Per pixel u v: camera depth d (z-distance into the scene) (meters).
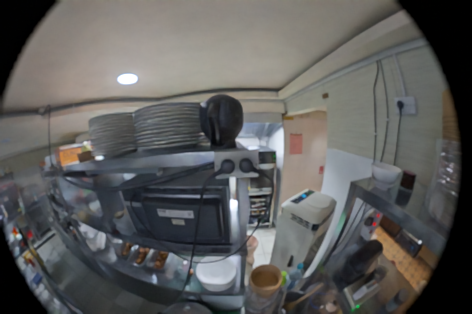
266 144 2.628
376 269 0.137
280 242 0.801
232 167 0.321
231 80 1.282
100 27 0.176
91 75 0.487
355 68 0.396
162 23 0.345
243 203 0.427
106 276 0.696
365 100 0.418
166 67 0.818
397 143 0.242
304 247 0.605
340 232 0.314
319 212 0.591
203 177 0.556
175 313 0.448
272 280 0.424
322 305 0.316
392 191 0.165
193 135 0.455
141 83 0.979
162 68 0.817
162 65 0.771
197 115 0.482
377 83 0.290
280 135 1.951
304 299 0.373
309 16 0.277
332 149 0.817
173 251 0.483
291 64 0.837
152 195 0.471
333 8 0.158
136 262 0.649
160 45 0.523
